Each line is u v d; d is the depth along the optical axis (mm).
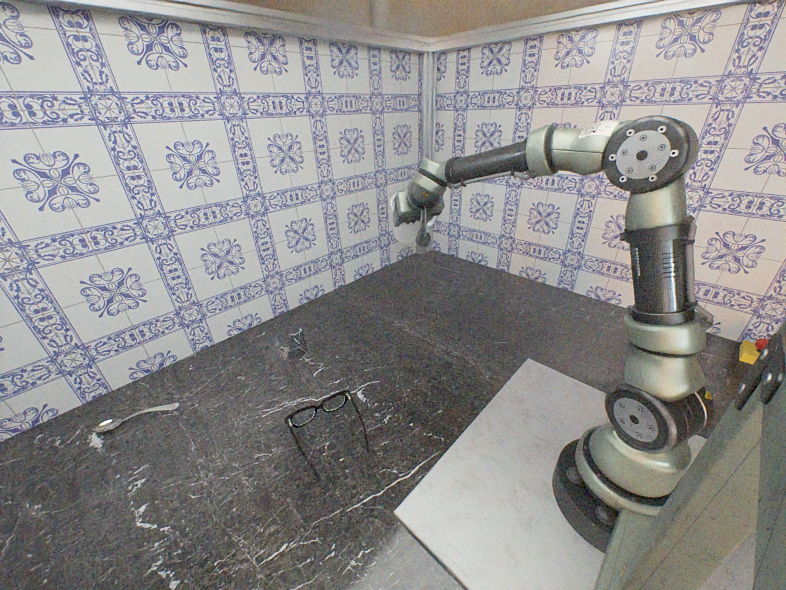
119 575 464
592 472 464
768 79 679
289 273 1039
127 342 776
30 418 689
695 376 368
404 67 1113
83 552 490
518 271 1248
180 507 544
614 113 875
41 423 704
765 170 728
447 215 1380
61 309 671
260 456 622
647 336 372
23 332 641
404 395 745
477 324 979
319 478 573
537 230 1138
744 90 707
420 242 641
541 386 742
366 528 509
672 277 354
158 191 728
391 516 523
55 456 633
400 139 1203
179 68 688
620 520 420
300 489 565
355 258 1226
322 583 451
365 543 491
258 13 726
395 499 546
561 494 506
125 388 789
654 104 814
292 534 505
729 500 187
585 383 760
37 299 641
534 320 989
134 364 801
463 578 443
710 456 189
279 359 866
